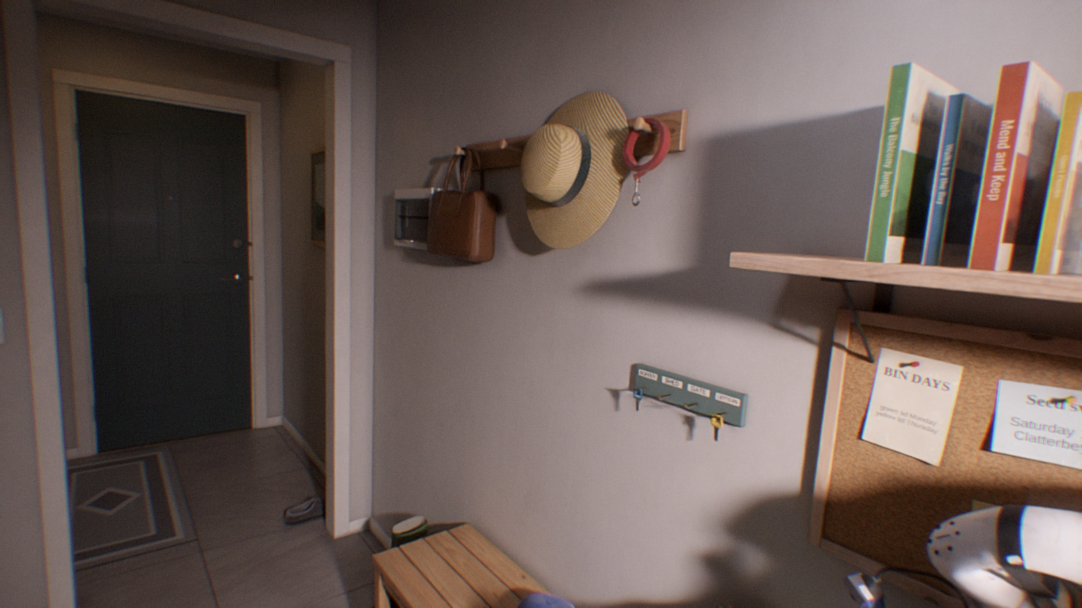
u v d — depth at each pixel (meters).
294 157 3.363
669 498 1.208
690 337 1.146
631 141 1.178
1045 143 0.660
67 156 2.971
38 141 1.727
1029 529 0.571
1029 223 0.668
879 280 0.671
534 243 1.543
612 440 1.338
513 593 1.519
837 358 0.901
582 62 1.360
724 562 1.106
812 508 0.944
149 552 2.345
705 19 1.084
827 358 0.930
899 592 0.860
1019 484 0.732
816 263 0.729
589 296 1.378
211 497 2.825
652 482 1.244
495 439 1.745
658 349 1.214
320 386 3.161
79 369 3.130
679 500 1.187
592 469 1.398
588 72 1.345
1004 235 0.609
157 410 3.400
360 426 2.526
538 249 1.530
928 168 0.728
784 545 1.005
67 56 2.924
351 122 2.310
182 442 3.473
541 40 1.479
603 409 1.357
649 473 1.250
